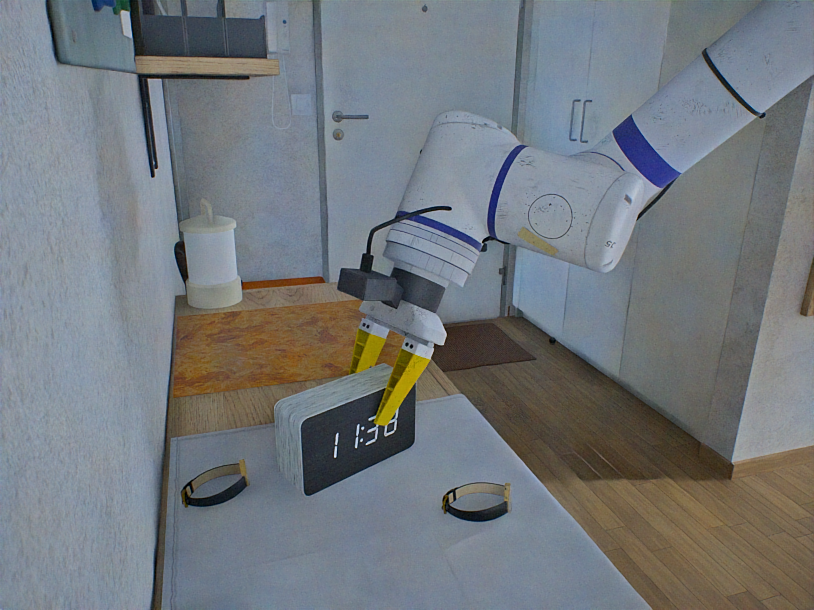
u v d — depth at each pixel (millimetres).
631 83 2303
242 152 2727
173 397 822
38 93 297
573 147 2696
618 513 1851
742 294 1898
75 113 386
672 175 675
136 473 490
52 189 306
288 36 2614
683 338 2172
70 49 341
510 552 555
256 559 544
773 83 595
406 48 2786
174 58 770
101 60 456
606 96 2449
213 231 1105
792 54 577
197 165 2688
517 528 585
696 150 650
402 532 579
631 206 580
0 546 193
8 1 262
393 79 2812
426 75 2851
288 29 2606
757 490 1963
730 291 1956
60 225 316
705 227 2028
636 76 2273
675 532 1775
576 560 546
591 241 581
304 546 560
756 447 2016
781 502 1907
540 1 2835
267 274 2936
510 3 2862
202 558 545
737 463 1999
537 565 541
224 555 549
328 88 2739
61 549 259
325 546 560
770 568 1645
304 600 502
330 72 2720
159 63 767
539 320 3121
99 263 418
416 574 530
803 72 589
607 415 2400
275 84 2679
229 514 601
